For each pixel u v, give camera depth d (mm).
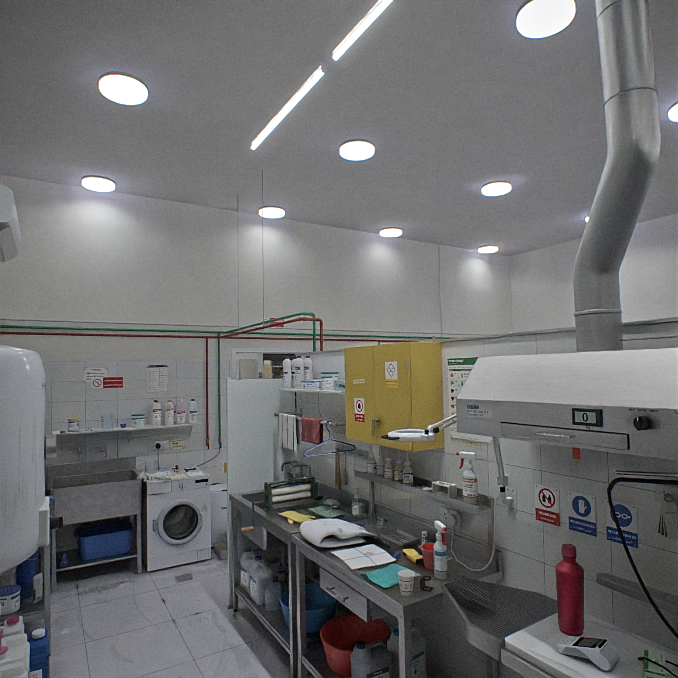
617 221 1531
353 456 3322
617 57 1454
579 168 4643
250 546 3827
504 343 2251
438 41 2796
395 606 1943
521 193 5307
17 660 2255
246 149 4138
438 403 2577
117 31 2642
